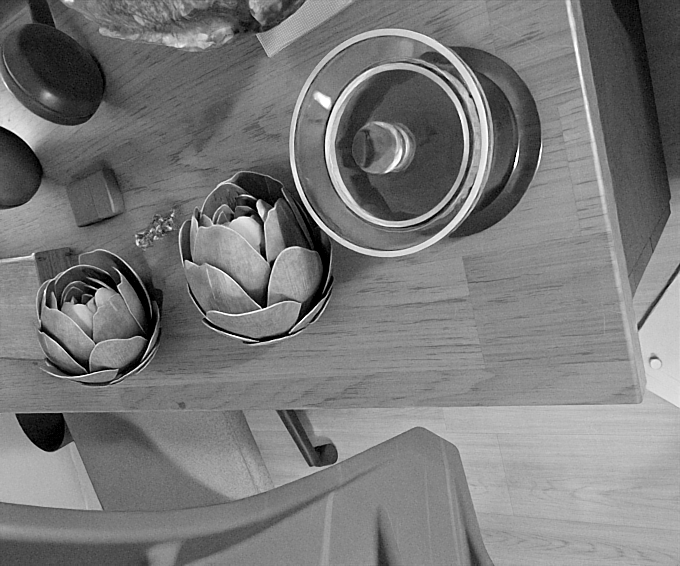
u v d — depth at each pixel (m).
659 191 0.734
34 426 1.656
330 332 0.406
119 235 0.506
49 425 1.680
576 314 0.315
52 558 0.058
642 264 0.490
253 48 0.390
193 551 0.072
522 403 0.342
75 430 1.134
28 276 0.534
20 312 0.555
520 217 0.320
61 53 0.439
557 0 0.288
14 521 0.053
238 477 0.922
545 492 1.138
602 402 0.318
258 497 0.080
